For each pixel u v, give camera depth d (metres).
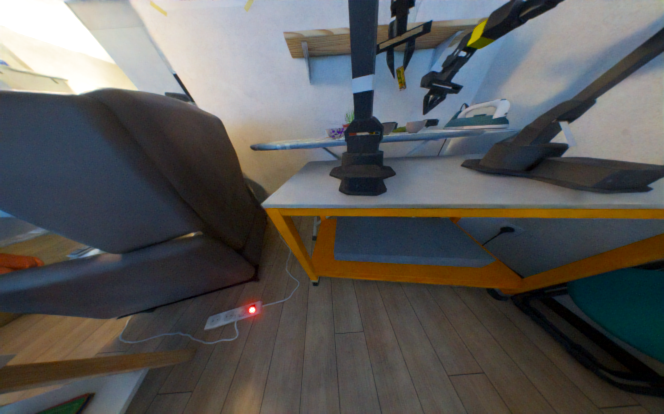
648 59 0.217
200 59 0.604
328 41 0.516
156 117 0.292
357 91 0.272
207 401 0.427
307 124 0.811
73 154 0.241
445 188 0.294
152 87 1.820
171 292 0.530
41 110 0.205
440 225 0.710
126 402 0.344
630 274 0.373
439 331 0.535
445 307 0.603
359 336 0.537
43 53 1.797
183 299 0.624
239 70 0.635
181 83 1.808
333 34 0.481
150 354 0.407
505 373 0.437
